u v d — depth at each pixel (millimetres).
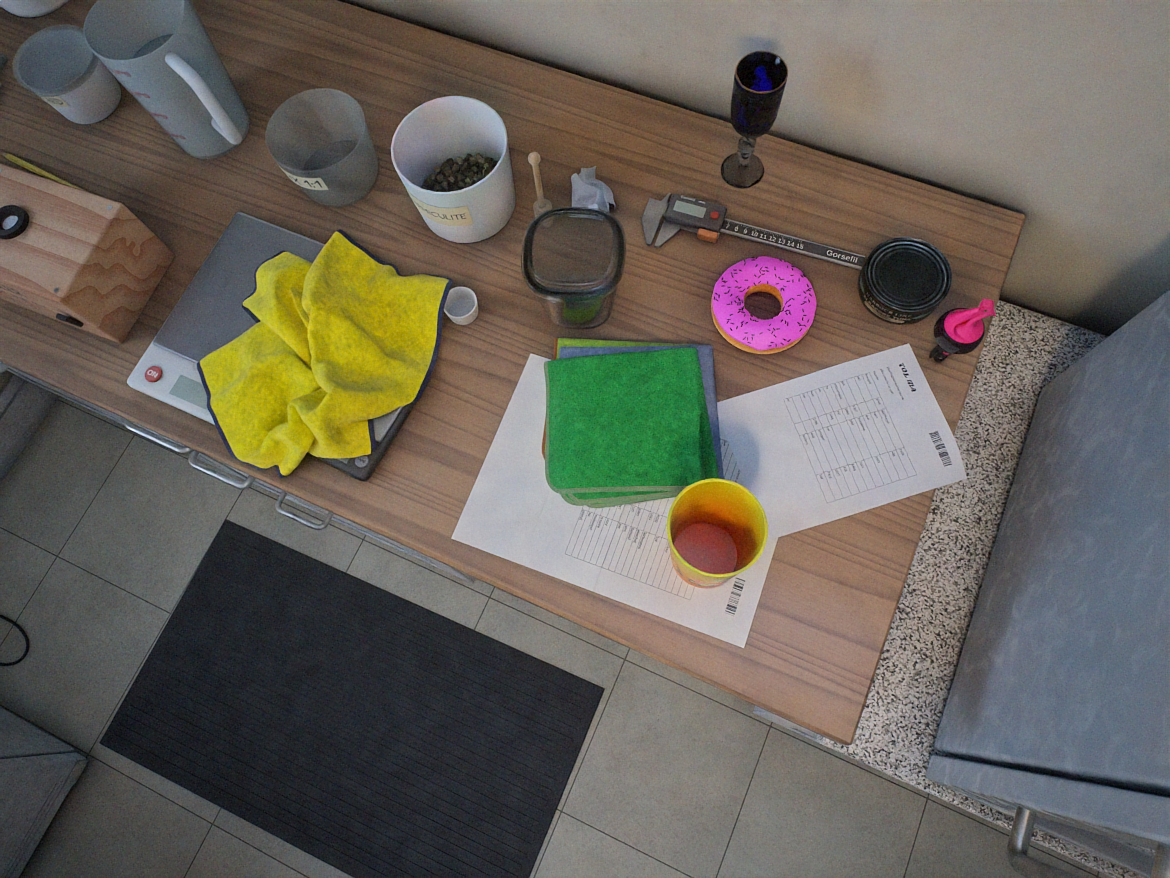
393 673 1593
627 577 748
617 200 880
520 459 793
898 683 853
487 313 847
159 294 883
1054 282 947
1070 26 662
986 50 714
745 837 1460
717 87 892
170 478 1762
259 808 1531
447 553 768
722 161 887
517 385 818
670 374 783
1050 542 736
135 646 1649
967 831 1438
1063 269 921
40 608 1689
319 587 1658
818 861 1440
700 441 755
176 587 1683
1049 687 631
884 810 1458
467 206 805
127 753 1580
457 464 796
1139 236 831
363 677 1592
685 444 758
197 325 840
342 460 789
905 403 783
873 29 743
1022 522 821
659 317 832
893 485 759
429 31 975
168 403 824
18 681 1643
